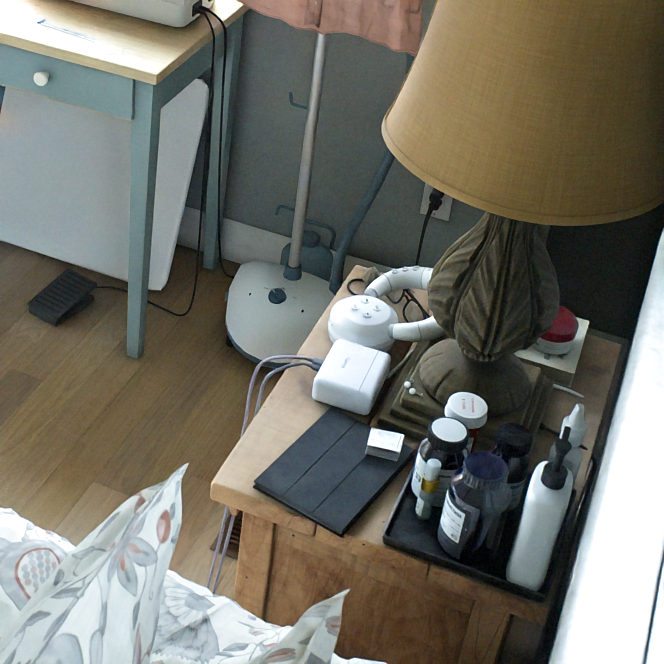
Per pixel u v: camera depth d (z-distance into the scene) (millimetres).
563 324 1743
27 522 1445
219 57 2778
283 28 2806
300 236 2732
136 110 2456
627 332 2804
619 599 584
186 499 2420
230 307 2798
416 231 2910
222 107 2725
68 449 2514
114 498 2407
